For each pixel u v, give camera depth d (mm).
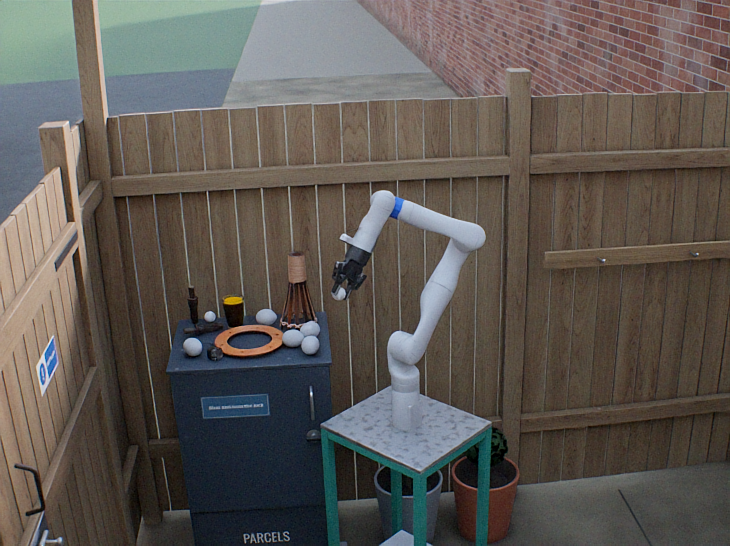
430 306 2878
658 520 3726
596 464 3975
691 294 3728
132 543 3171
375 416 3040
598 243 3604
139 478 3726
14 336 2040
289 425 3178
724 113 3467
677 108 3442
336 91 13937
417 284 3588
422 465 2748
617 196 3543
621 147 3475
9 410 2026
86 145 3230
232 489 3249
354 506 3930
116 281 3418
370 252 2881
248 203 3409
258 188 3393
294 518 3337
